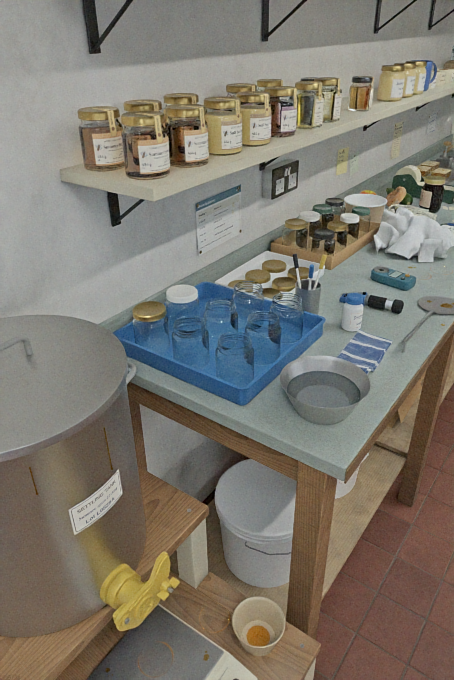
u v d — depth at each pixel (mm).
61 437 639
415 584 1673
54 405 673
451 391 2528
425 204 1960
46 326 847
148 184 873
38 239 983
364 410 997
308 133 1239
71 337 815
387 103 1649
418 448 1800
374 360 1133
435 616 1584
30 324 853
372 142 2122
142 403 1172
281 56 1440
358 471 1817
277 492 1431
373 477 1793
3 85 846
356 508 1681
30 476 645
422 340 1209
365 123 1443
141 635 948
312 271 1206
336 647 1509
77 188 1021
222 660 920
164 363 1090
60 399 683
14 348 783
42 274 1014
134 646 932
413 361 1136
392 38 1984
